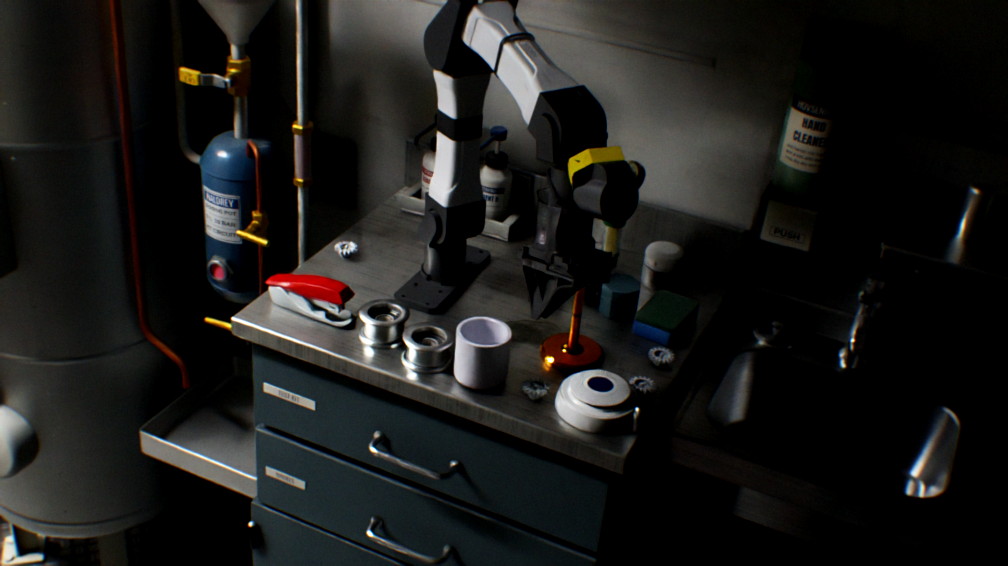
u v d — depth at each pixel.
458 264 1.719
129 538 2.485
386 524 1.691
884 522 1.463
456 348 1.511
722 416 1.728
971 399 1.668
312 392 1.639
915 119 1.598
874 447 1.720
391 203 1.962
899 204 1.564
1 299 1.916
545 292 1.456
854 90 1.532
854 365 1.633
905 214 1.539
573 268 1.385
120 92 1.773
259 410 1.706
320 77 2.014
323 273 1.748
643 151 1.802
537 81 1.386
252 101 2.105
